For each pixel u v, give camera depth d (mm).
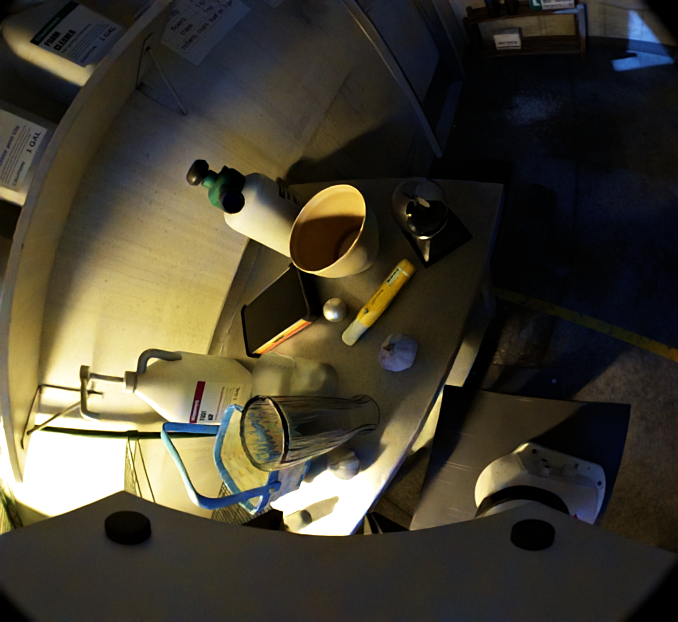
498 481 253
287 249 523
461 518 308
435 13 905
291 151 686
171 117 427
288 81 583
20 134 146
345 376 413
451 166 1251
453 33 1107
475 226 329
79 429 421
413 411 324
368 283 431
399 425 331
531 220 713
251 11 407
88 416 247
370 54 736
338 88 708
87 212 374
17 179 166
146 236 490
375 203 466
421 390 326
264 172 652
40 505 324
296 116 650
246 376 554
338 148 805
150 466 623
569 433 249
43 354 356
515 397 325
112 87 226
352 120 802
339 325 449
